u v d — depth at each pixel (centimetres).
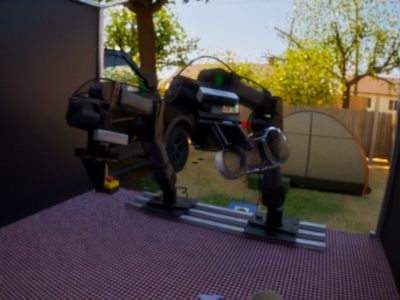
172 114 408.7
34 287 55.3
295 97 783.3
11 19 74.8
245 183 401.4
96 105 59.0
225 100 54.0
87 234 84.8
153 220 98.5
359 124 563.0
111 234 86.3
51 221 91.3
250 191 367.8
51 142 101.4
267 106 71.3
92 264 68.6
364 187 332.0
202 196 347.1
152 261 72.7
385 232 75.7
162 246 80.9
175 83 55.0
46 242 76.7
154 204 106.4
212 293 60.1
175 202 106.1
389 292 54.1
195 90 55.1
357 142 341.2
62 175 108.6
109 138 59.3
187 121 452.9
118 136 61.5
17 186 87.6
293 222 90.1
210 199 337.1
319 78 748.9
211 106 54.4
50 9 89.3
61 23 96.0
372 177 428.0
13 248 70.3
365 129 558.9
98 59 119.7
